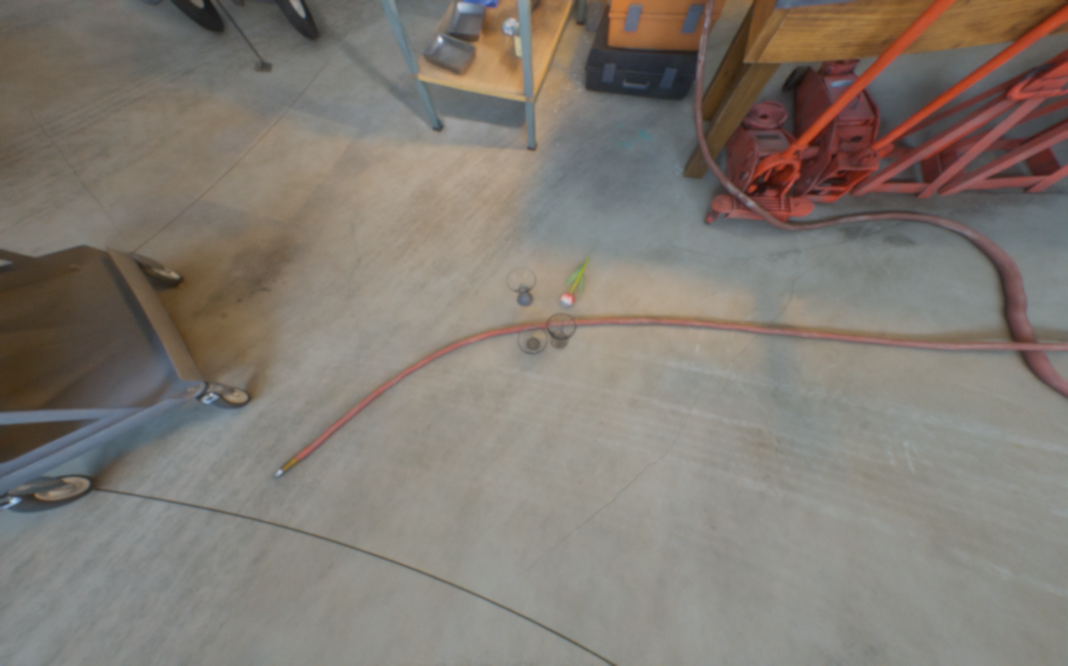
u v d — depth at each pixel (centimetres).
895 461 90.1
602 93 160.6
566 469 90.2
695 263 117.7
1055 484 89.0
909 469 89.4
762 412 95.1
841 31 87.3
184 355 95.2
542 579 80.7
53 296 105.2
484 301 114.3
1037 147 112.3
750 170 114.1
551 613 78.4
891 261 114.4
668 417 95.1
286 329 112.3
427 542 84.8
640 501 86.5
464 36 137.0
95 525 92.0
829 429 93.1
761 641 76.6
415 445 94.5
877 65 85.2
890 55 83.4
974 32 86.5
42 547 91.2
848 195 126.8
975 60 148.1
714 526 84.1
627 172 138.5
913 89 145.5
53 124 151.4
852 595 79.8
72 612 85.9
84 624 84.9
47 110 154.3
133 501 93.4
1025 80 101.1
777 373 99.7
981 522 85.6
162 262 124.8
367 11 191.5
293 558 85.5
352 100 163.2
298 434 97.5
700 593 79.3
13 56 165.7
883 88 147.4
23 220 132.0
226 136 152.2
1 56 165.2
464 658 76.5
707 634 76.8
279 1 163.7
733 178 124.7
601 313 110.5
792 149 103.8
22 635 85.4
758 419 94.3
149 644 82.3
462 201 135.2
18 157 143.8
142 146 148.3
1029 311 105.8
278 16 187.7
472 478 90.2
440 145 149.8
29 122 151.2
